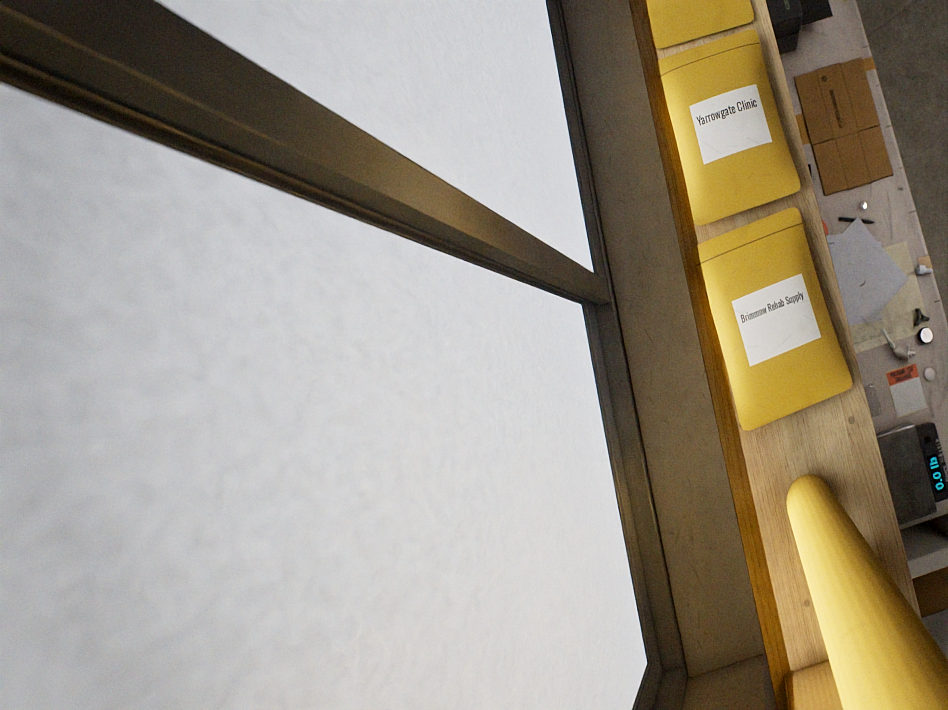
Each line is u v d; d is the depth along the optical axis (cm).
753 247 55.5
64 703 11.8
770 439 54.7
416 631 24.5
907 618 23.2
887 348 135.5
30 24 11.8
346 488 22.3
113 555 13.5
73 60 13.1
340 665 20.0
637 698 51.9
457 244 34.0
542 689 34.8
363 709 20.5
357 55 26.1
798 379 53.5
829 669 49.8
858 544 33.0
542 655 35.9
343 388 23.4
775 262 54.9
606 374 66.8
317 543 20.2
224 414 17.6
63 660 11.9
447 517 28.9
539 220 48.9
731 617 64.1
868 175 141.6
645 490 64.9
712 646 63.6
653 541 64.1
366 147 24.4
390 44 29.4
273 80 19.4
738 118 57.0
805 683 48.9
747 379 53.5
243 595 16.9
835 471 54.2
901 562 52.9
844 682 22.1
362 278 26.3
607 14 76.2
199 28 16.9
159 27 15.2
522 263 41.8
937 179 236.0
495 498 34.5
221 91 17.0
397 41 30.2
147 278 16.0
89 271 14.4
